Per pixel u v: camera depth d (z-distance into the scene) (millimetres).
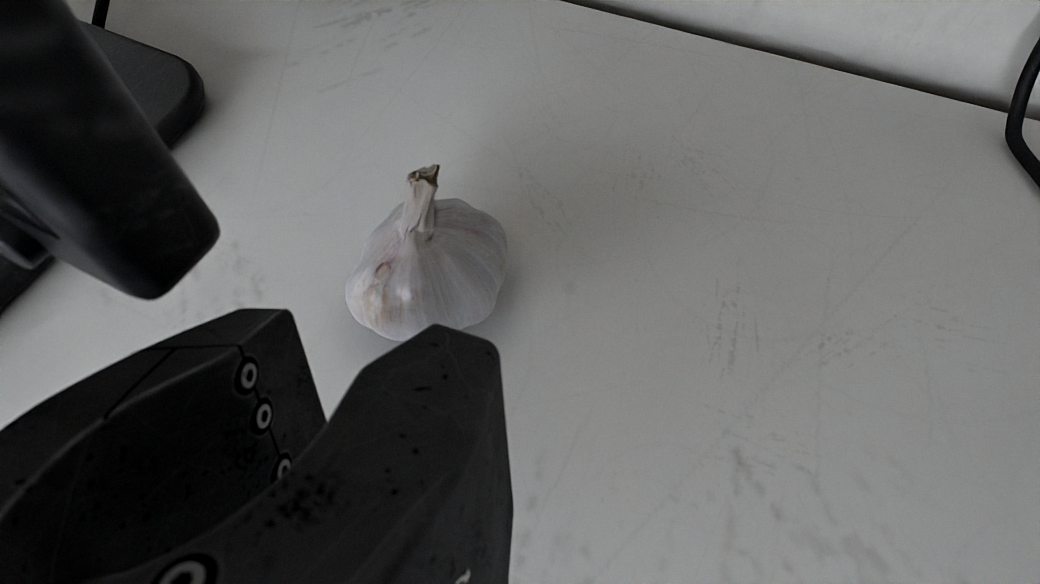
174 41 334
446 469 93
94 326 240
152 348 126
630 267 247
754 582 185
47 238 105
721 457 206
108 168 94
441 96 304
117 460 106
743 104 294
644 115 292
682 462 205
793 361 223
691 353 226
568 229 258
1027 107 295
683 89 301
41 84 81
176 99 284
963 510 194
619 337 230
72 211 92
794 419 212
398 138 289
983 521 193
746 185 268
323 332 236
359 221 264
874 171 270
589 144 283
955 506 195
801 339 228
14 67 77
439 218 209
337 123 296
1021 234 249
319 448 95
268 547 80
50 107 83
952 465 202
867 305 234
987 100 301
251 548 80
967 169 268
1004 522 192
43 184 87
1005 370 219
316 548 79
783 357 224
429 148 285
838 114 289
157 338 236
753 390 218
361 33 332
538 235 257
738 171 272
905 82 311
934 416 211
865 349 225
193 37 335
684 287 241
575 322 234
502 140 286
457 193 270
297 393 152
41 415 104
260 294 246
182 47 331
